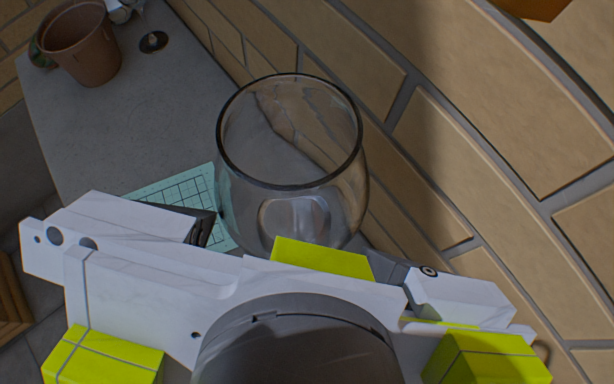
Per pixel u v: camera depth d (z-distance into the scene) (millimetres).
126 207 113
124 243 92
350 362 65
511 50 143
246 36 402
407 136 258
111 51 514
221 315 87
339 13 238
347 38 247
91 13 507
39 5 644
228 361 67
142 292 84
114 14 552
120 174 492
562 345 228
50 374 69
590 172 142
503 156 188
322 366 62
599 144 128
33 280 1047
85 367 75
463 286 126
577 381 226
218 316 87
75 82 550
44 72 558
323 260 96
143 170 496
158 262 93
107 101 537
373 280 93
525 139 167
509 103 163
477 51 161
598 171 137
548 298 214
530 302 241
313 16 265
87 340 84
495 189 207
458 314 116
